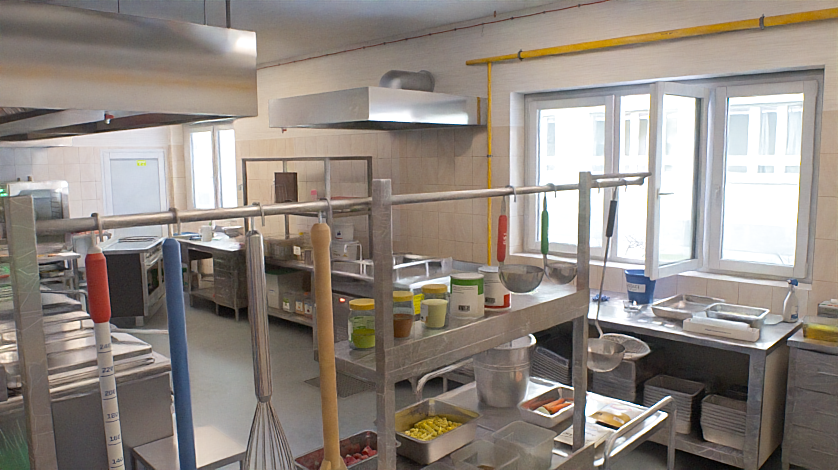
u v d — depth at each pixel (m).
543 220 1.869
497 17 5.456
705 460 3.859
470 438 2.216
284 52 7.281
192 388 5.215
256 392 1.196
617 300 4.502
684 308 4.218
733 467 3.760
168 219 1.033
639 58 4.608
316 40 6.576
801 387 3.391
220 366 5.774
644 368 4.045
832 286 3.867
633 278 4.365
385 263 1.323
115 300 7.072
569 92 5.254
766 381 3.403
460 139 5.873
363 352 1.489
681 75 4.404
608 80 4.795
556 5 5.044
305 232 7.731
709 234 4.565
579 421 1.983
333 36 6.375
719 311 3.928
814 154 4.042
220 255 7.445
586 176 1.889
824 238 3.875
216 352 6.199
